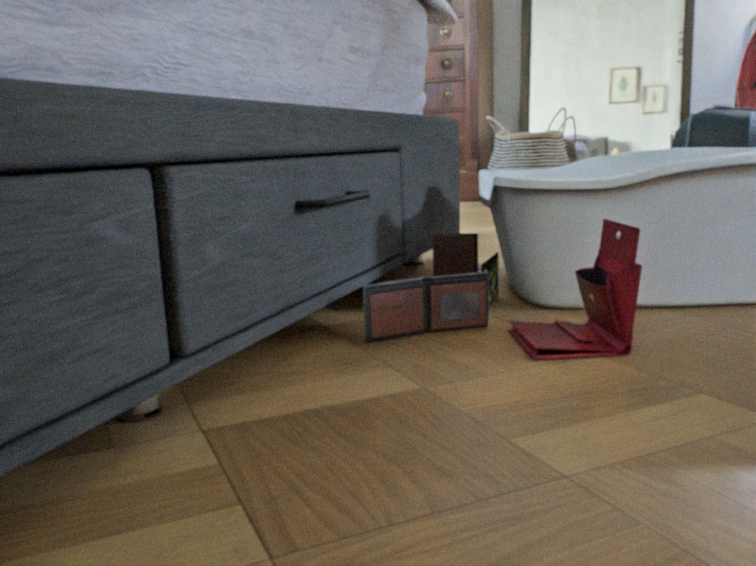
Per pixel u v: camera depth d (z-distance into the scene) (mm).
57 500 574
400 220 1262
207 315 713
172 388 837
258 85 869
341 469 611
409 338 1014
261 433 695
